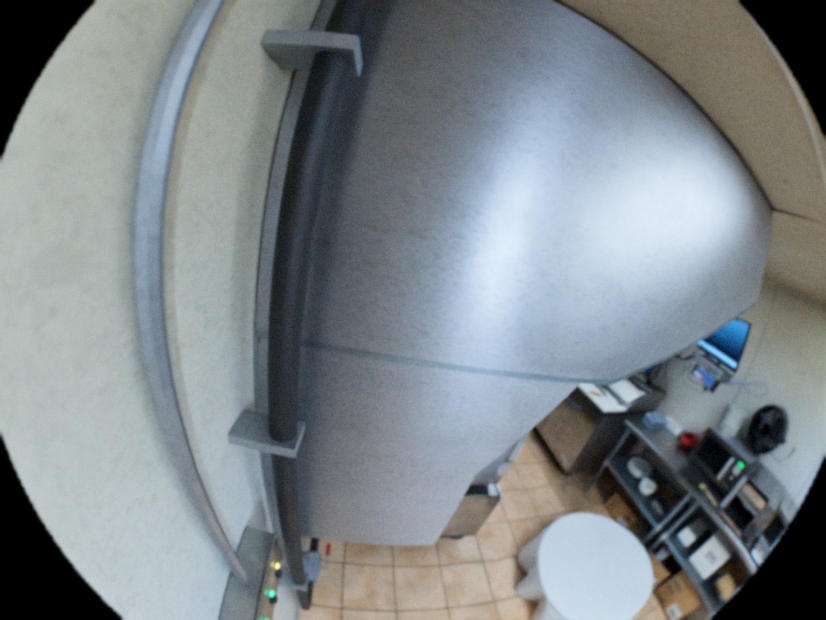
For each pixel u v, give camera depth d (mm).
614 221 382
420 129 319
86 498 63
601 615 683
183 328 205
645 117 332
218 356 278
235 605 201
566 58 299
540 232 375
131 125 95
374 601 985
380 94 300
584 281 406
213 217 223
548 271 394
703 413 1525
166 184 117
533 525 1642
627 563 1018
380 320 389
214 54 137
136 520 109
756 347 1160
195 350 228
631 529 1508
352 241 352
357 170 327
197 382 235
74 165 63
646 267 414
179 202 169
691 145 351
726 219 408
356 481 487
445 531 1357
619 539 1236
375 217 347
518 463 2317
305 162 237
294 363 306
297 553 442
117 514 89
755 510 467
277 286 269
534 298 405
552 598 883
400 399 435
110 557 55
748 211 412
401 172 333
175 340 194
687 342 489
